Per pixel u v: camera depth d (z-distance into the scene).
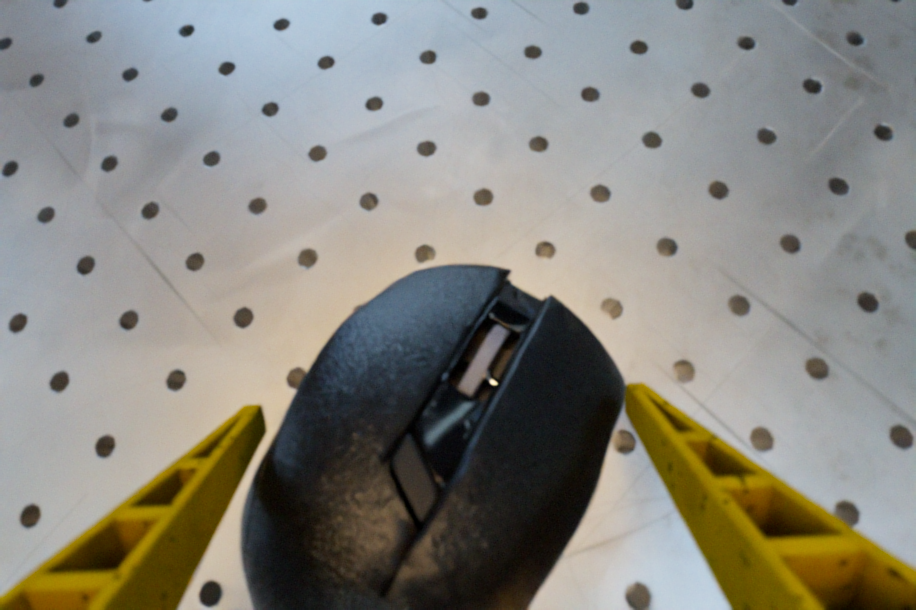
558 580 0.117
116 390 0.136
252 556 0.094
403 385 0.101
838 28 0.157
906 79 0.150
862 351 0.128
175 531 0.078
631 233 0.141
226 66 0.168
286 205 0.149
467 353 0.131
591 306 0.135
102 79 0.168
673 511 0.119
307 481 0.093
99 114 0.163
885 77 0.151
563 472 0.098
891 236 0.136
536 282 0.138
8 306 0.145
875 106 0.148
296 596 0.088
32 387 0.138
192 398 0.134
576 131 0.151
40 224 0.153
